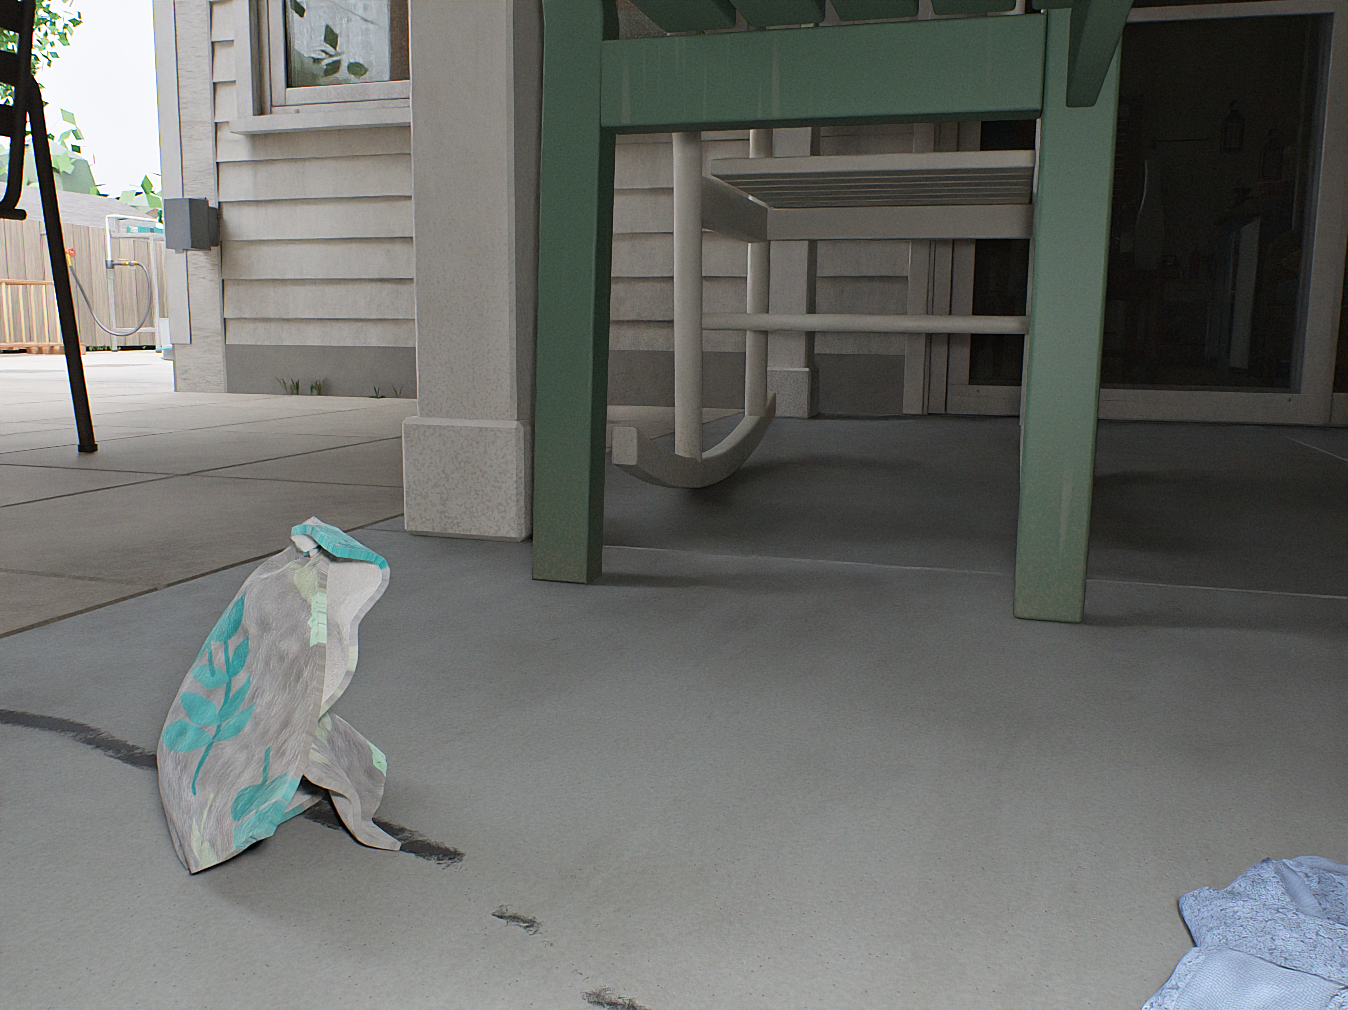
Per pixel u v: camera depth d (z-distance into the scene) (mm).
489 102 1037
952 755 555
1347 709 626
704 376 2928
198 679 434
